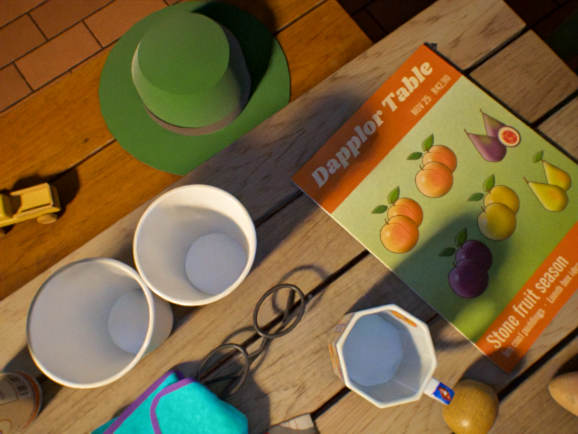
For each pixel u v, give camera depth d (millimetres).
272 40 853
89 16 1378
